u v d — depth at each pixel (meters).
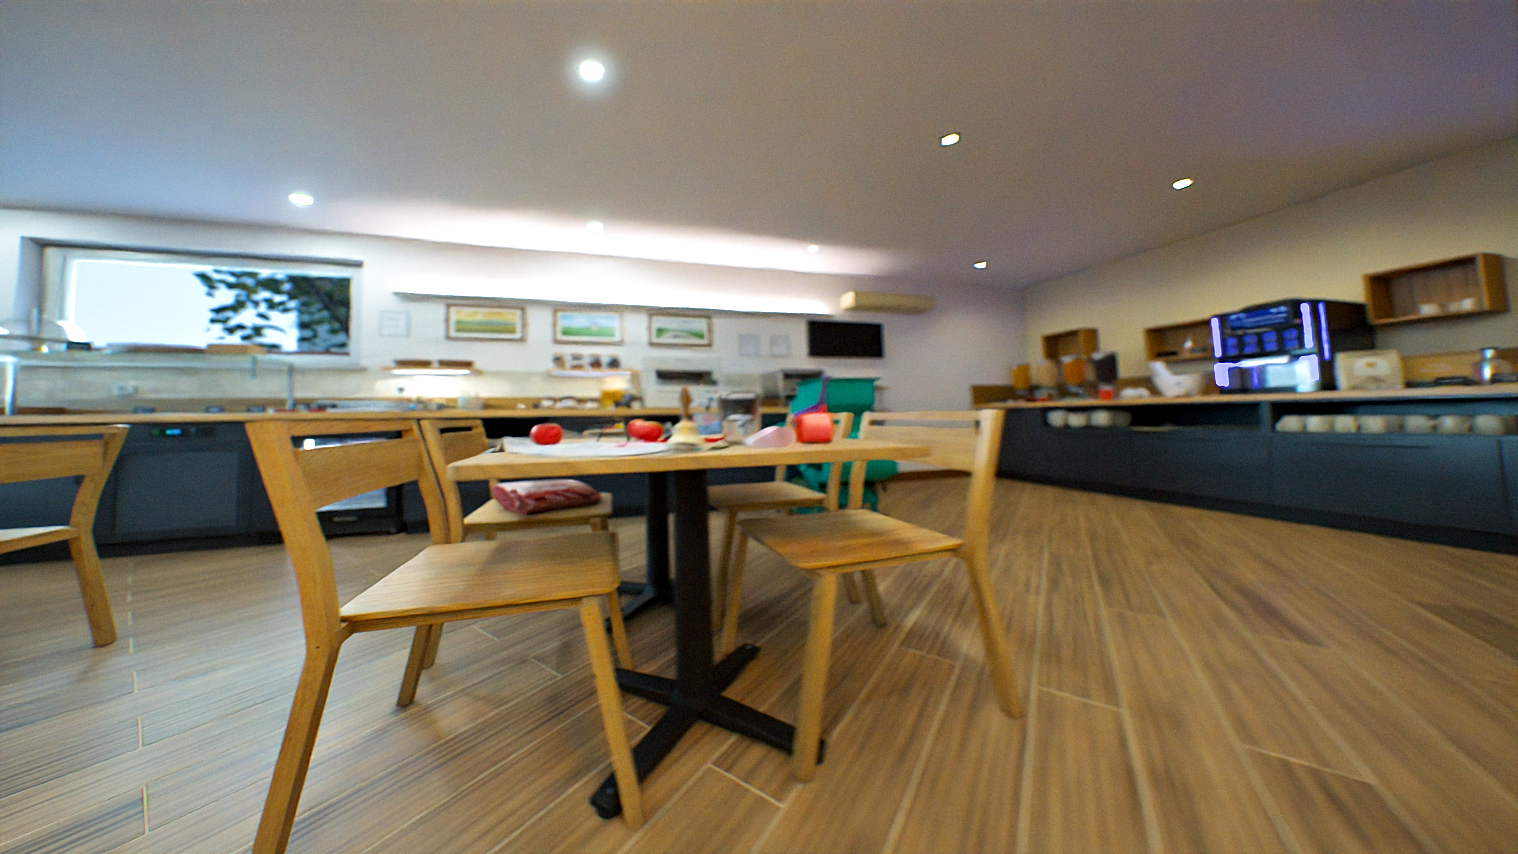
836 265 3.798
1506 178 2.149
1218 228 3.148
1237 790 0.716
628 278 3.487
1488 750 0.790
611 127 1.947
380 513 2.367
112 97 1.719
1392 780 0.730
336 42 1.488
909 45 1.540
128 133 1.932
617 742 0.668
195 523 2.161
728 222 2.920
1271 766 0.763
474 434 1.478
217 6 1.353
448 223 2.864
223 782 0.767
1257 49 1.583
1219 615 1.321
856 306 3.897
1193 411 3.199
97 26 1.414
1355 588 1.500
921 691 0.984
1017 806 0.694
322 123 1.889
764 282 3.806
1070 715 0.899
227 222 2.797
